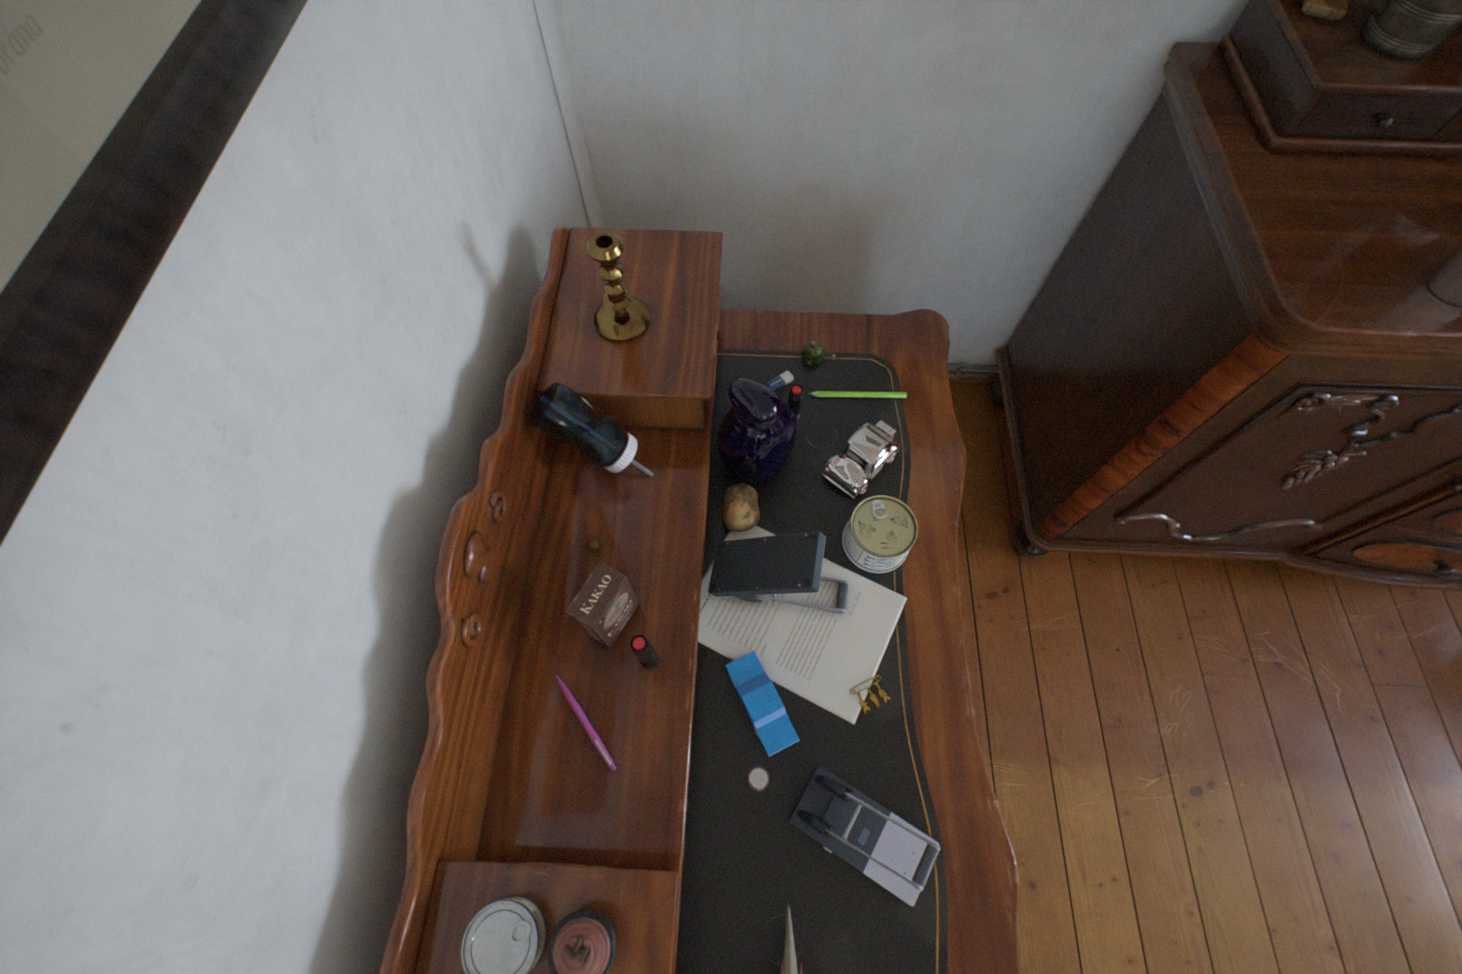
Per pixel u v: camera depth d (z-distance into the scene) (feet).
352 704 2.209
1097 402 4.572
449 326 2.809
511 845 2.613
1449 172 3.243
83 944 1.323
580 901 2.200
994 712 5.425
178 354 1.487
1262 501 4.538
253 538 1.735
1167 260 3.861
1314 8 3.179
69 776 1.281
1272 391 3.401
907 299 5.817
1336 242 3.043
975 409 6.706
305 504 1.934
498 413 3.398
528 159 3.702
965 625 5.741
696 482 3.310
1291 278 2.949
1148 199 4.072
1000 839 2.826
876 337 3.998
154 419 1.434
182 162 1.369
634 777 2.718
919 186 4.754
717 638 3.201
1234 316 3.306
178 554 1.508
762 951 2.652
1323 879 4.905
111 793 1.369
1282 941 4.738
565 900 2.201
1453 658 5.607
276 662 1.839
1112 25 3.732
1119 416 4.294
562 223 4.402
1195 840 5.018
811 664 3.146
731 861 2.791
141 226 1.284
